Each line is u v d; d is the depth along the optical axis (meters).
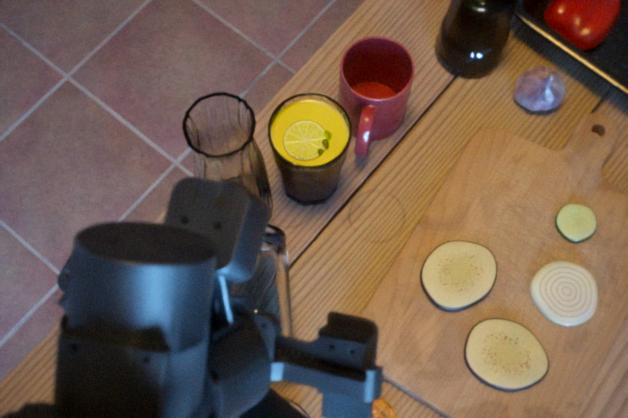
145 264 0.331
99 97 1.963
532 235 0.902
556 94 0.947
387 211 0.931
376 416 0.836
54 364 0.869
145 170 1.894
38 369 0.867
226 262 0.402
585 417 0.848
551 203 0.915
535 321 0.866
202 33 2.028
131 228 0.374
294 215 0.930
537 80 0.946
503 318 0.868
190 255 0.349
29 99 1.961
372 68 0.961
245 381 0.420
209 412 0.392
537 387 0.841
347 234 0.921
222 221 0.409
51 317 1.768
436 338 0.860
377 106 0.886
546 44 1.012
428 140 0.964
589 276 0.875
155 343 0.338
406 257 0.892
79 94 1.966
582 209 0.904
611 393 0.857
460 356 0.853
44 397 0.856
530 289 0.875
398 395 0.856
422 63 1.003
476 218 0.909
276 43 2.018
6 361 1.733
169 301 0.339
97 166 1.897
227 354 0.414
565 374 0.846
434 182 0.944
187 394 0.361
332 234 0.921
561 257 0.892
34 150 1.912
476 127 0.970
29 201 1.865
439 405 0.835
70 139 1.922
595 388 0.859
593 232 0.894
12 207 1.860
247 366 0.423
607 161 0.954
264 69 1.992
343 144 0.835
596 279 0.883
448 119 0.974
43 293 1.787
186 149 1.914
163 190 1.875
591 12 0.993
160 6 2.057
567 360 0.851
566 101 0.983
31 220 1.848
